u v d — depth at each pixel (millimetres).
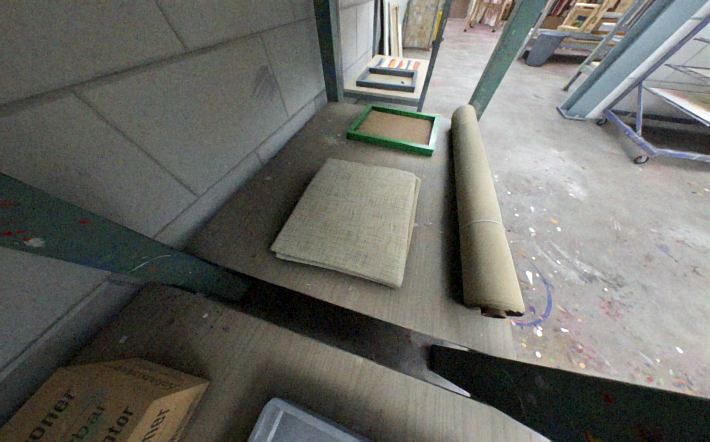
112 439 183
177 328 316
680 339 524
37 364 288
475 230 363
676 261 671
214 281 450
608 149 1110
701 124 1165
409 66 1220
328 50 723
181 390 232
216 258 393
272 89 602
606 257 675
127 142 321
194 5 361
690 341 521
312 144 661
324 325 527
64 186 271
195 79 393
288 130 732
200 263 403
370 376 283
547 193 871
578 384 165
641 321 549
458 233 444
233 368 285
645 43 1003
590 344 512
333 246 360
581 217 787
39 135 243
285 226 387
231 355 295
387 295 355
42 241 209
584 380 162
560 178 938
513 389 227
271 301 562
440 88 1659
